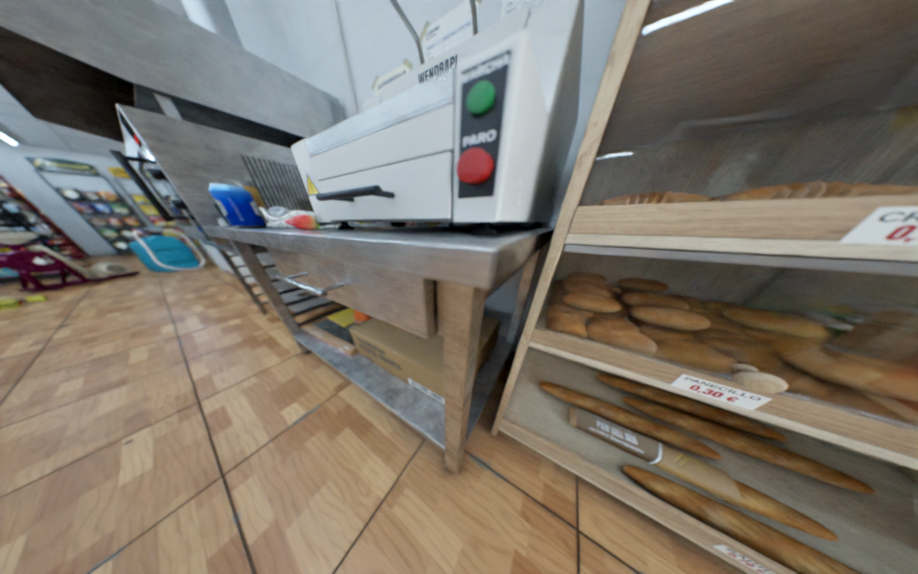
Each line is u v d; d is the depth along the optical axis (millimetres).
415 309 217
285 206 824
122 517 460
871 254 151
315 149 272
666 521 400
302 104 773
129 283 2208
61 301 1707
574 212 241
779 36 192
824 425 210
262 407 733
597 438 545
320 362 968
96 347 1082
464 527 445
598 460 509
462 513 466
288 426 665
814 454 523
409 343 633
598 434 542
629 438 524
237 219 422
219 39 577
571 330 371
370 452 590
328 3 722
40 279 2357
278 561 400
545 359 885
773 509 401
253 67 644
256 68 650
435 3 562
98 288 2041
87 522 452
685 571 389
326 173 284
